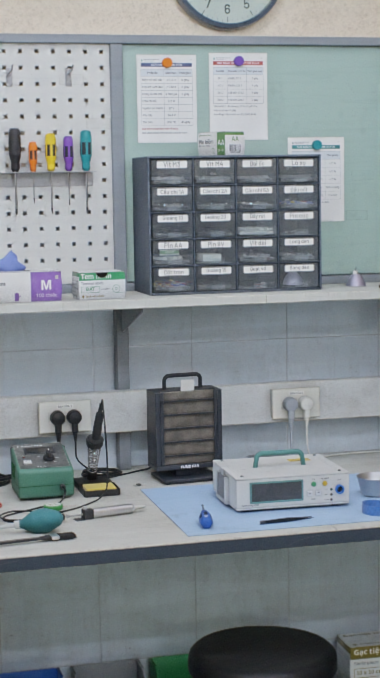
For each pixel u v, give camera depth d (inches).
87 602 135.00
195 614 137.99
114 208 129.70
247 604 139.28
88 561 103.73
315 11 134.75
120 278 122.11
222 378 136.15
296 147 134.18
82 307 119.69
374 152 136.32
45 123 127.75
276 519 110.38
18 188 127.73
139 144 130.27
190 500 118.98
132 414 130.98
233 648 118.54
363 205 136.60
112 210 130.18
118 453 132.73
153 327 133.84
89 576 134.78
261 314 136.49
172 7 131.14
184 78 130.66
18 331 130.54
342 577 141.63
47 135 126.34
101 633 135.70
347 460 135.30
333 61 134.28
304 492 114.83
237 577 138.71
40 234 128.69
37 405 128.57
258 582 139.34
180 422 126.31
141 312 122.34
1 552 103.37
